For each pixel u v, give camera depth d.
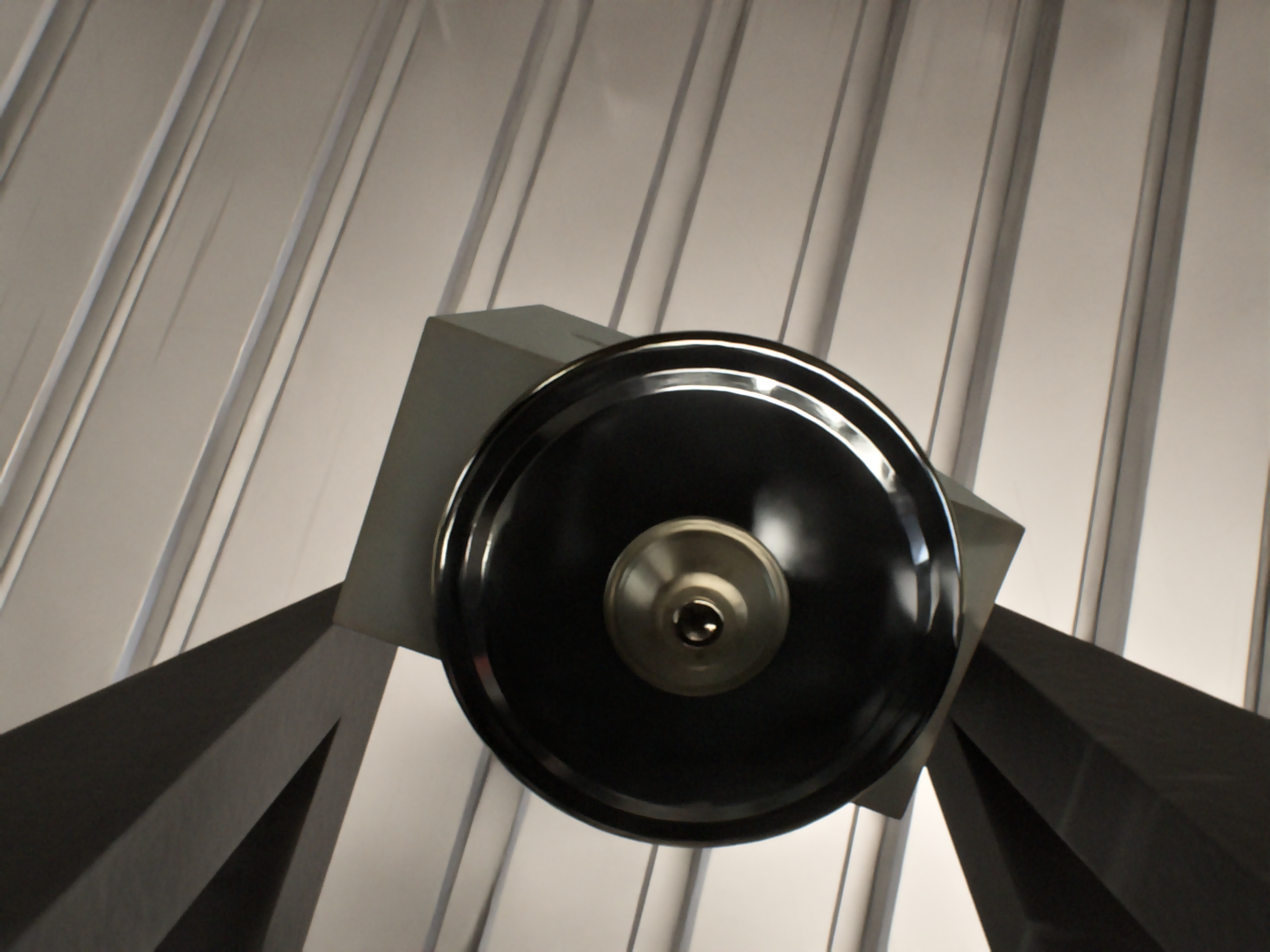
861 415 0.079
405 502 0.087
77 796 0.064
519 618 0.082
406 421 0.086
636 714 0.083
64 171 0.227
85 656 0.202
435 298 0.224
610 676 0.082
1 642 0.202
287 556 0.208
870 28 0.261
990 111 0.242
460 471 0.082
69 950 0.056
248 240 0.225
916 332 0.227
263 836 0.089
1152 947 0.083
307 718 0.089
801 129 0.239
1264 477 0.223
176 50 0.236
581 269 0.227
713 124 0.239
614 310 0.226
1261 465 0.223
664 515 0.080
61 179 0.227
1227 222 0.238
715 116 0.240
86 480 0.210
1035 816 0.090
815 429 0.079
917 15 0.248
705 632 0.077
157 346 0.218
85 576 0.206
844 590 0.080
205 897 0.085
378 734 0.200
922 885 0.198
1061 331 0.229
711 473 0.079
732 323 0.226
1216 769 0.068
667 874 0.208
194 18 0.239
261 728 0.080
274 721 0.082
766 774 0.083
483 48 0.240
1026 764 0.083
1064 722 0.076
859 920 0.207
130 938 0.062
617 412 0.079
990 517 0.086
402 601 0.089
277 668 0.084
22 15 0.237
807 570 0.080
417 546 0.088
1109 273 0.233
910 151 0.239
